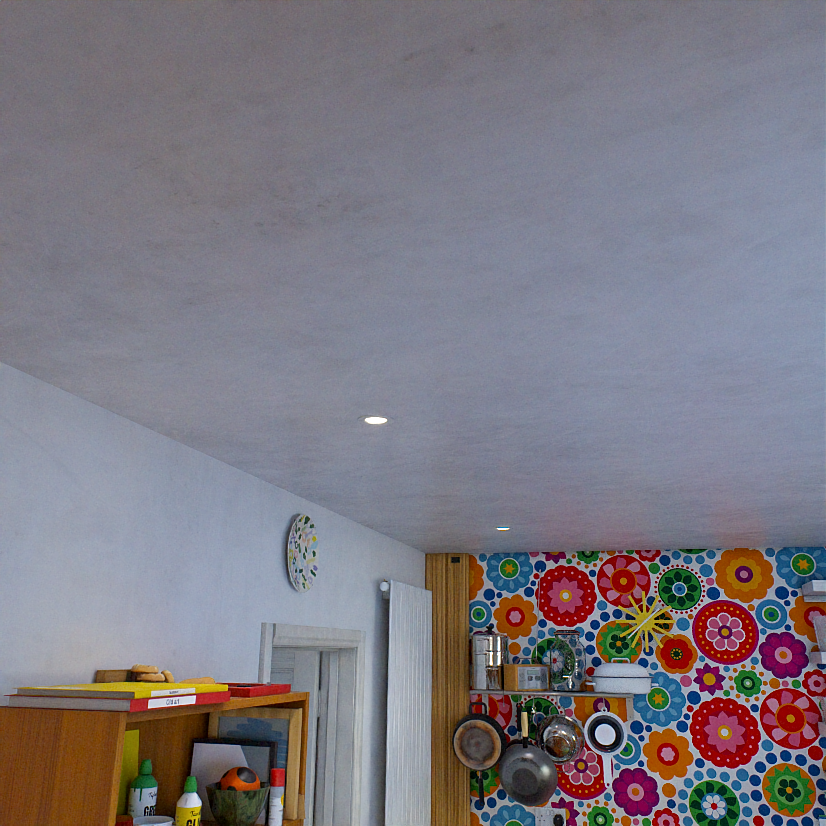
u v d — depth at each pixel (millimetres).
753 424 1850
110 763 1309
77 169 897
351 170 892
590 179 903
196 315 1286
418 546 4083
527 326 1312
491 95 769
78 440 1705
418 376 1558
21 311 1280
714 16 670
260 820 1897
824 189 916
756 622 3869
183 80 754
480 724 3843
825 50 706
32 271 1143
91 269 1134
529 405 1731
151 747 1855
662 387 1602
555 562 4202
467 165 880
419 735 3734
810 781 3633
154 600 1932
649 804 3782
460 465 2296
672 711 3862
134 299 1230
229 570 2290
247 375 1565
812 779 3633
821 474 2348
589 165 877
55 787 1324
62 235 1041
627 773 3842
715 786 3729
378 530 3558
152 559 1935
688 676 3885
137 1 663
